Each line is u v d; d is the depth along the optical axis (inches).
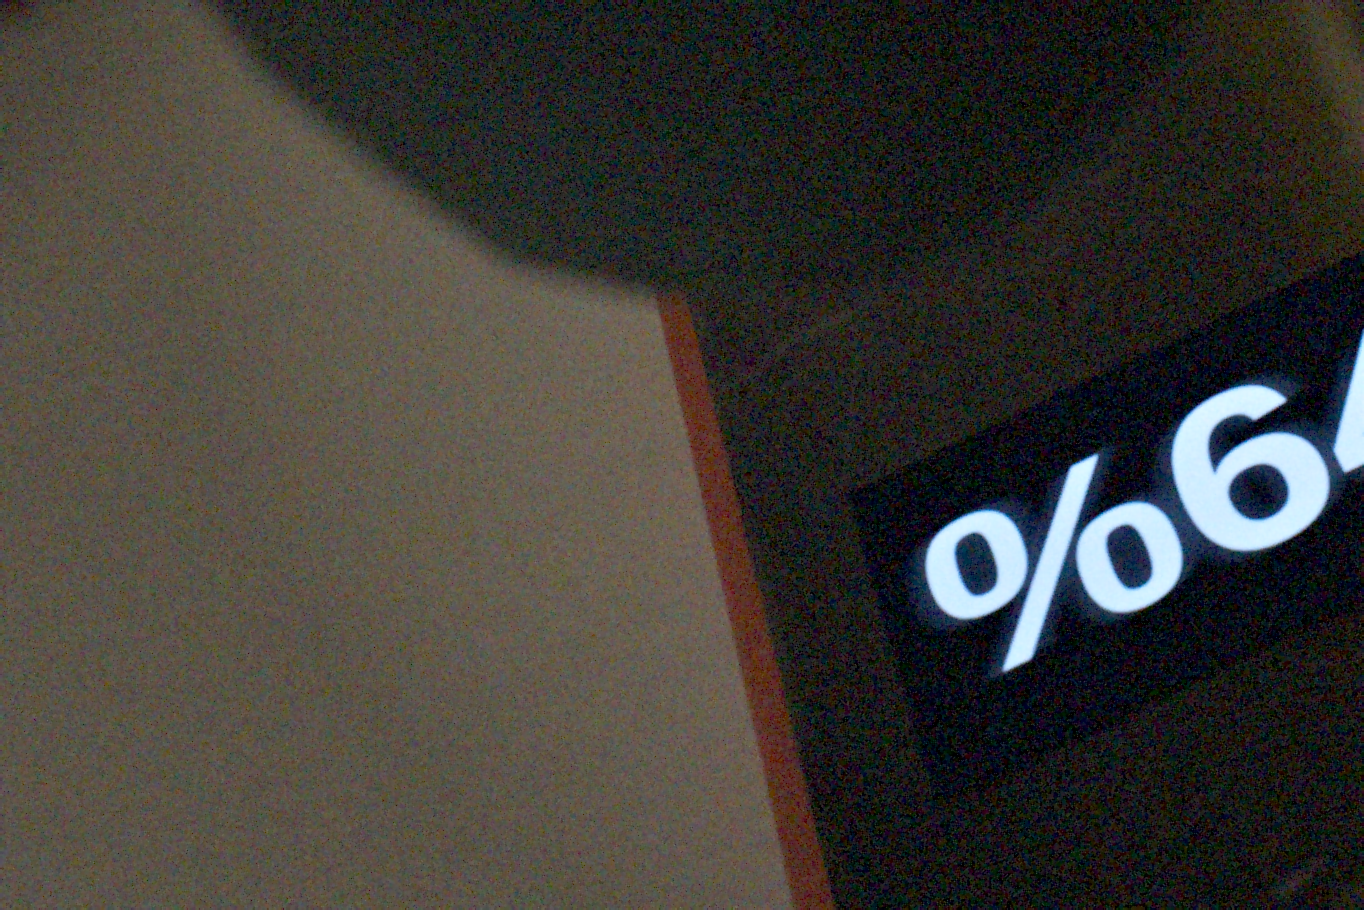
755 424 8.58
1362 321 8.05
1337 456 7.71
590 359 9.67
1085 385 8.22
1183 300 8.37
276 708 8.95
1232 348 8.14
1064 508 7.90
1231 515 7.68
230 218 10.97
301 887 8.38
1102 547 7.75
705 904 7.85
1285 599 7.42
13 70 12.28
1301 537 7.55
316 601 9.24
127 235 11.10
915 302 8.75
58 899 8.68
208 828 8.68
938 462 8.19
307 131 11.23
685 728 8.33
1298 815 6.95
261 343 10.33
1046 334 8.45
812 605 7.97
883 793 7.41
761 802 8.04
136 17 12.28
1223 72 9.07
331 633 9.11
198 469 9.93
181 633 9.34
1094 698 7.39
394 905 8.22
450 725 8.65
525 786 8.37
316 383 10.06
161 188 11.27
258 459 9.86
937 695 7.57
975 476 8.10
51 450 10.27
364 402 9.90
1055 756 7.32
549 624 8.82
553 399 9.58
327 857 8.43
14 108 12.05
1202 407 8.01
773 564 8.14
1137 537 7.74
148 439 10.14
